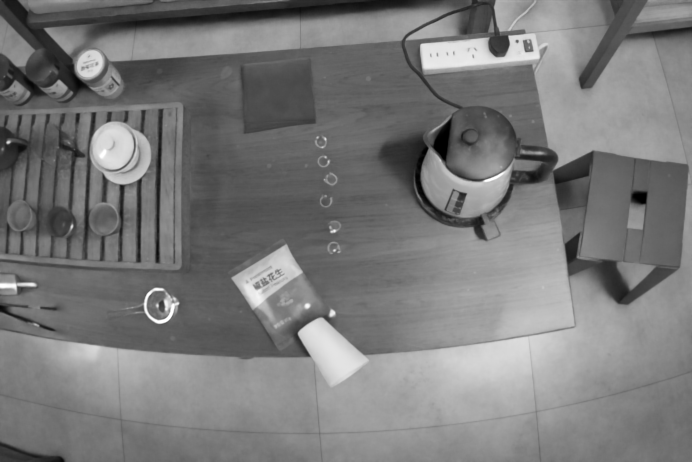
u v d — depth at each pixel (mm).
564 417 1315
